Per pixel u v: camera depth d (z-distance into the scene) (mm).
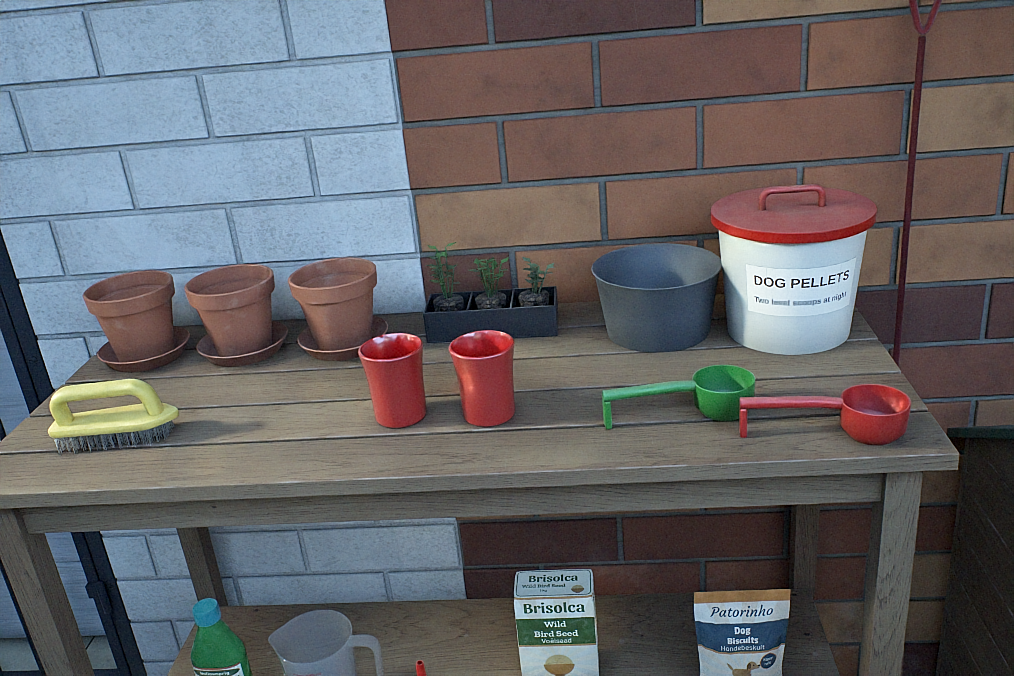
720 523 1687
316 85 1404
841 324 1275
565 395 1231
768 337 1279
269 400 1295
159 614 1860
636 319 1303
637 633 1589
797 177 1423
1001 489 1399
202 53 1395
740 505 1108
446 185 1456
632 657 1540
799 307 1242
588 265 1497
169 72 1416
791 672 1479
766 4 1318
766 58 1348
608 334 1380
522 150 1426
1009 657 1404
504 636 1612
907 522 1091
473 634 1623
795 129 1387
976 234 1436
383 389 1162
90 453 1203
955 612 1615
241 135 1450
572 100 1390
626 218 1460
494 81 1385
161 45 1394
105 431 1192
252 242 1516
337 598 1815
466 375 1141
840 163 1410
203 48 1392
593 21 1342
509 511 1132
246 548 1778
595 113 1402
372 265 1410
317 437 1189
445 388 1280
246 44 1386
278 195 1480
